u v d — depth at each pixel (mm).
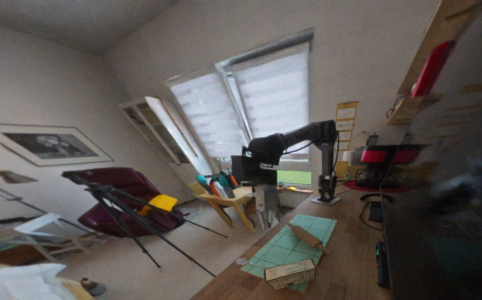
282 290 300
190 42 1236
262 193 363
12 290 620
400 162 470
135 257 1540
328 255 388
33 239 1472
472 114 176
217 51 1215
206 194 1580
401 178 395
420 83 463
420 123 388
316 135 401
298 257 385
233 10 1006
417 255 194
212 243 1713
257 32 1044
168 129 1792
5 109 1313
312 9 884
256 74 1282
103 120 1794
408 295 184
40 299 617
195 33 1177
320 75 1096
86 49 1527
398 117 742
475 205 128
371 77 1009
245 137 1797
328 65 1041
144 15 1168
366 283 308
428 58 429
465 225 132
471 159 152
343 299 278
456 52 297
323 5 859
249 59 1253
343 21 876
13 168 1416
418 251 194
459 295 115
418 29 807
